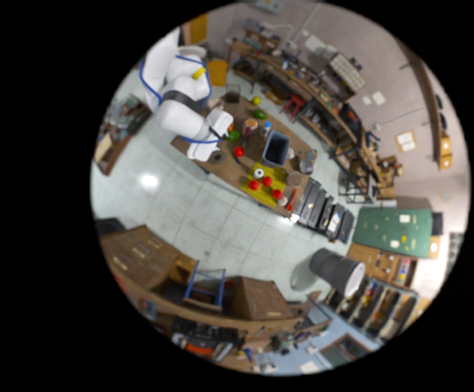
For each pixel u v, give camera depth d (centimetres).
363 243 203.9
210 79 107.8
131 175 64.0
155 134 82.8
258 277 128.5
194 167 110.5
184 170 104.1
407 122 99.6
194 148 26.6
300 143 80.7
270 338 45.2
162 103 11.0
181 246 90.8
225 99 56.7
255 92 159.4
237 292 96.7
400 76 53.3
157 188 84.7
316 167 200.8
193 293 71.5
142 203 71.5
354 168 215.7
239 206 132.3
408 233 122.4
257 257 133.2
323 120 189.0
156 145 84.6
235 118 59.4
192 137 21.6
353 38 46.5
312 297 165.5
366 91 109.0
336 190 222.8
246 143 61.5
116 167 48.3
